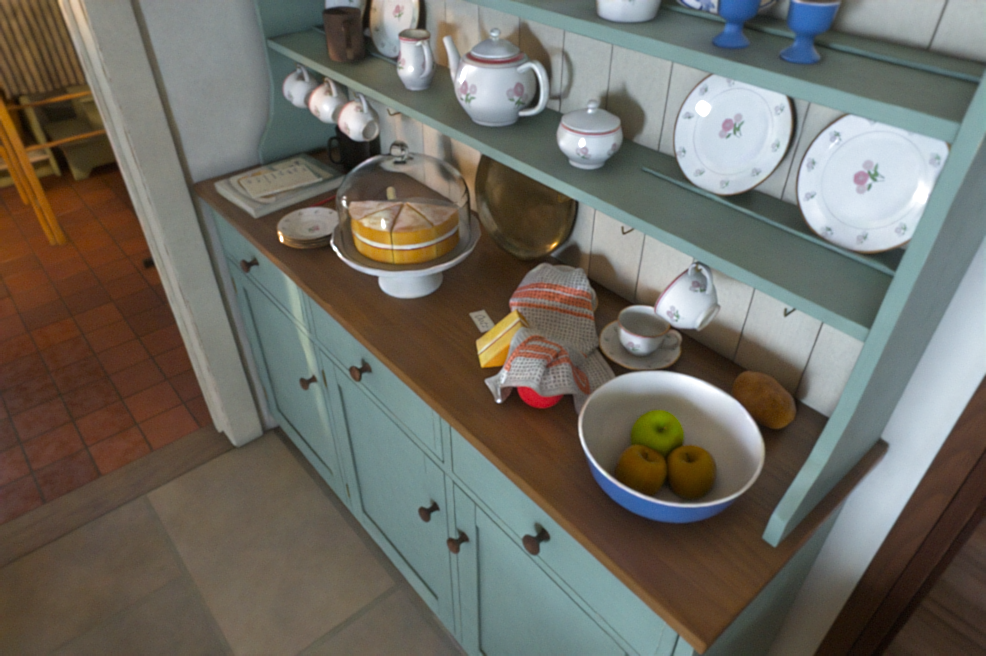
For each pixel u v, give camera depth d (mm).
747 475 889
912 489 1031
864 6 794
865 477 995
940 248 679
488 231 1468
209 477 2119
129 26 1448
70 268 3052
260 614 1765
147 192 1651
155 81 1545
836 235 873
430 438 1225
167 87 1568
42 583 1833
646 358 1169
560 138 1036
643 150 1111
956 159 605
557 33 1175
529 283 1253
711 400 985
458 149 1543
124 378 2477
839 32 822
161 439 2243
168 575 1853
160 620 1752
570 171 1049
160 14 1488
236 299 1958
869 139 842
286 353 1787
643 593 839
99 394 2411
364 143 1734
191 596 1804
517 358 1046
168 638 1714
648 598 835
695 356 1184
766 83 716
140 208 1748
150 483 2099
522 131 1173
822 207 885
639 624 917
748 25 831
